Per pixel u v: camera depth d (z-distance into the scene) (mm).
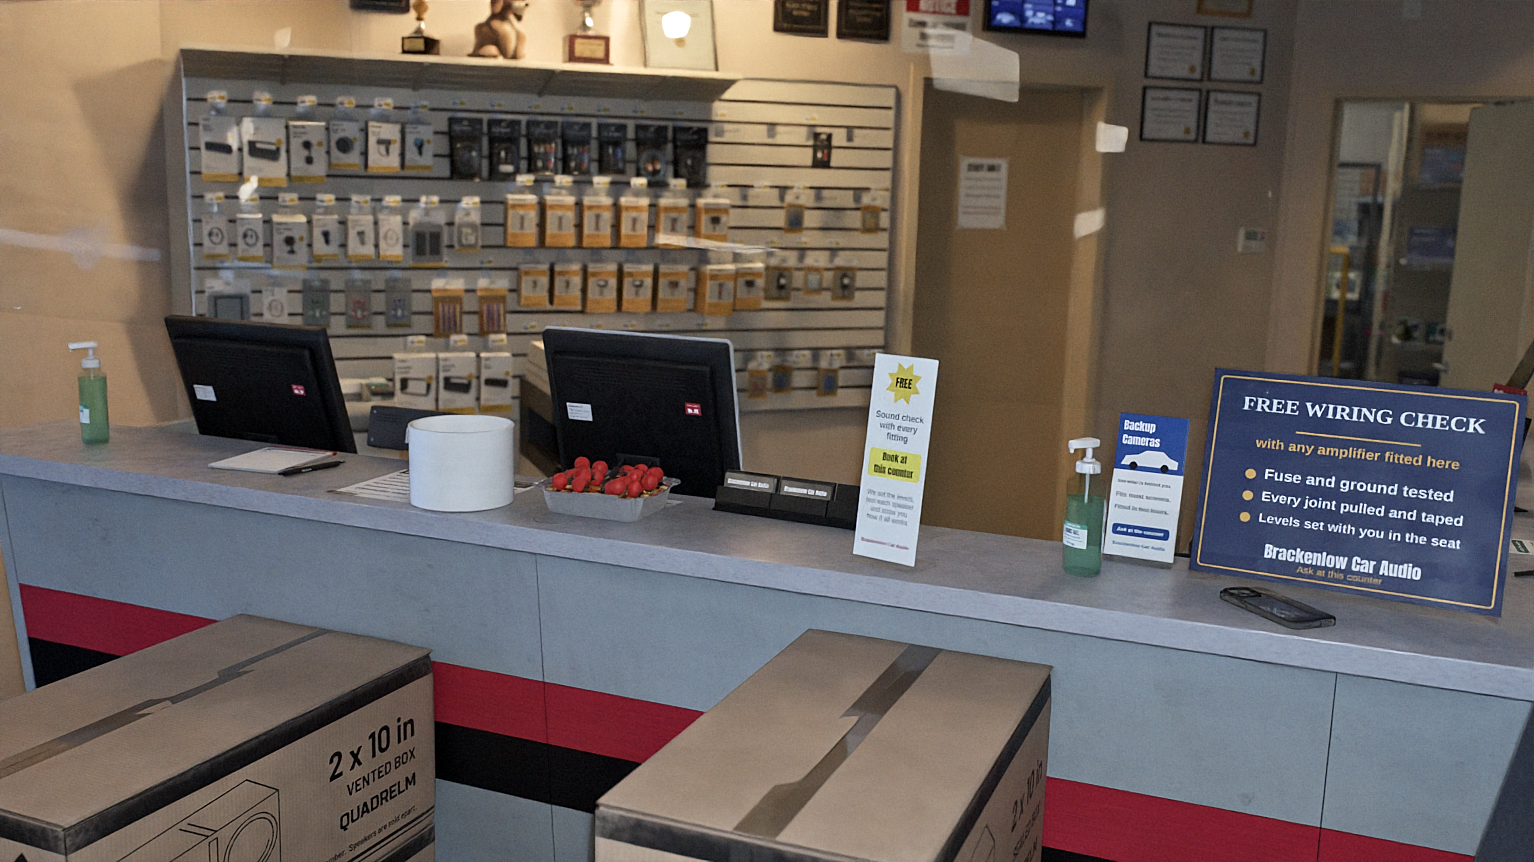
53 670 2854
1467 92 5656
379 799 2336
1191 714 1943
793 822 1487
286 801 2127
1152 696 1958
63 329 4200
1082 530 1988
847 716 1779
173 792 1917
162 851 1909
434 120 4761
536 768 2425
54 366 4183
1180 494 2061
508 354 4835
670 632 2244
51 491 2719
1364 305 9635
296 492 2372
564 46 4787
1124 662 1961
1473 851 1841
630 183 5063
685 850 1488
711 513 2310
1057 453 6112
